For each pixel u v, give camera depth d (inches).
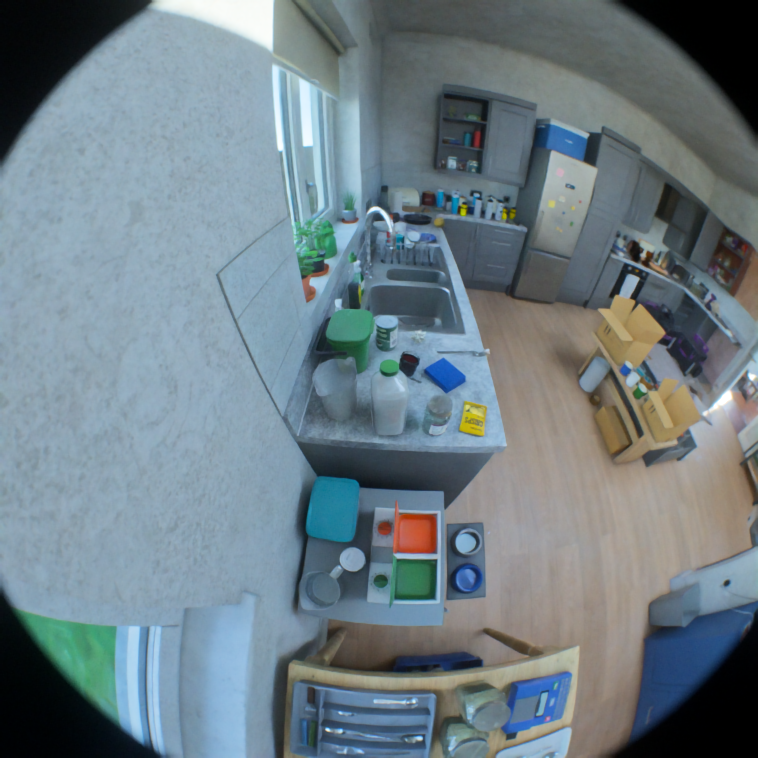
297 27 11.74
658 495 48.09
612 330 63.16
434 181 98.22
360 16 19.22
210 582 11.04
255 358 18.80
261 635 14.90
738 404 66.71
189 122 6.51
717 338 72.46
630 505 48.51
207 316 12.93
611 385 68.71
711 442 55.32
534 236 88.80
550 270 99.11
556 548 45.26
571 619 32.30
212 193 10.69
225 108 8.29
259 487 19.82
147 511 7.81
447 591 41.57
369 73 41.08
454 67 54.04
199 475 12.29
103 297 5.75
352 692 12.33
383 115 75.46
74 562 2.98
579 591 36.65
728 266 51.64
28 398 2.68
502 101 57.38
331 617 22.55
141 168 5.38
